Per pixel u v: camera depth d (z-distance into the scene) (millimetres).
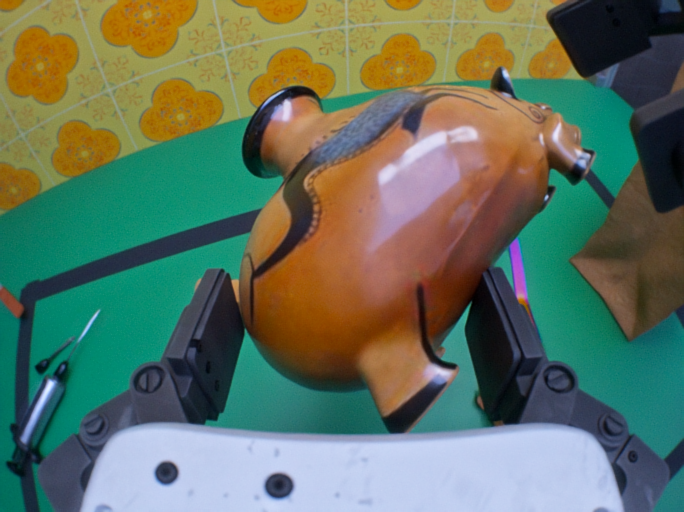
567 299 421
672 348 364
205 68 537
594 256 418
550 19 95
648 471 55
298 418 355
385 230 94
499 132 99
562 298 422
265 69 580
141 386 78
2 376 355
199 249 478
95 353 390
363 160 98
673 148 53
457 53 655
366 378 103
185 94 563
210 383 95
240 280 119
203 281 107
